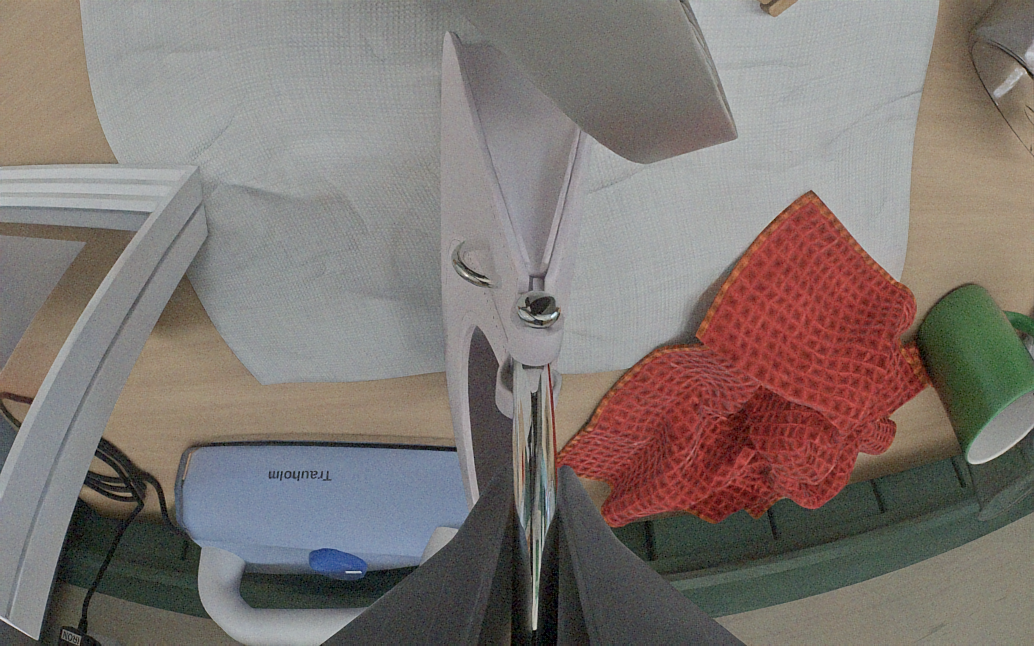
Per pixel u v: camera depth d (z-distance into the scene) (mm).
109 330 171
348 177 243
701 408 355
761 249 266
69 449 144
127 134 213
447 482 361
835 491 335
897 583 379
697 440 362
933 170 230
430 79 212
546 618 74
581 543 72
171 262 220
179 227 222
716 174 242
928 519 388
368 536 342
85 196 219
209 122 217
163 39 184
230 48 193
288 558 360
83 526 521
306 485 354
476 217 133
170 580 444
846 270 276
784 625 384
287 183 243
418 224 262
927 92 199
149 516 503
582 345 317
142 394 353
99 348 164
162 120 212
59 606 436
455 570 66
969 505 382
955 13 165
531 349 96
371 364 328
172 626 433
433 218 260
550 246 106
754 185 246
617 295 294
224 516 347
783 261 270
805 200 244
